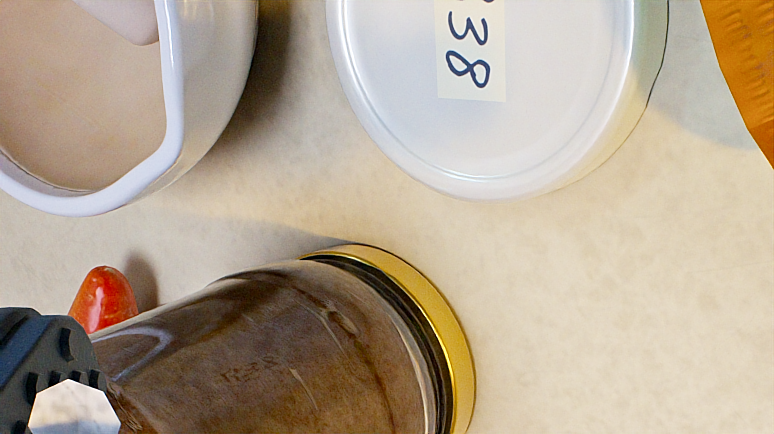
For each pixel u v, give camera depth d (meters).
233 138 0.318
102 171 0.301
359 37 0.270
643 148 0.255
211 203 0.332
